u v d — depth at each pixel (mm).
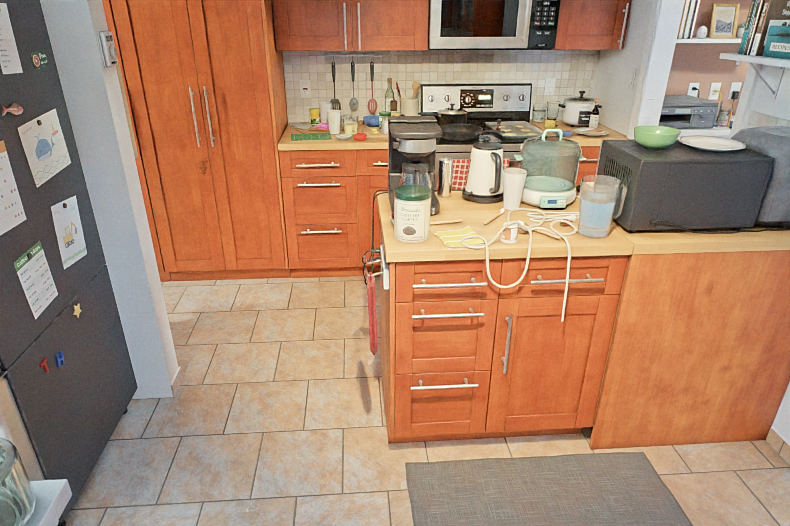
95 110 1911
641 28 3085
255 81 2940
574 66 3627
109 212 2074
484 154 2088
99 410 2049
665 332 1949
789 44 1861
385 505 1935
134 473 2067
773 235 1849
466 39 3131
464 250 1745
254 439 2230
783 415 2136
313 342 2876
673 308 1906
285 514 1901
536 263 1802
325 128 3377
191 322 3057
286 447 2190
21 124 1618
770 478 2048
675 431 2167
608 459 2123
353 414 2368
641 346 1969
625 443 2175
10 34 1577
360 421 2328
